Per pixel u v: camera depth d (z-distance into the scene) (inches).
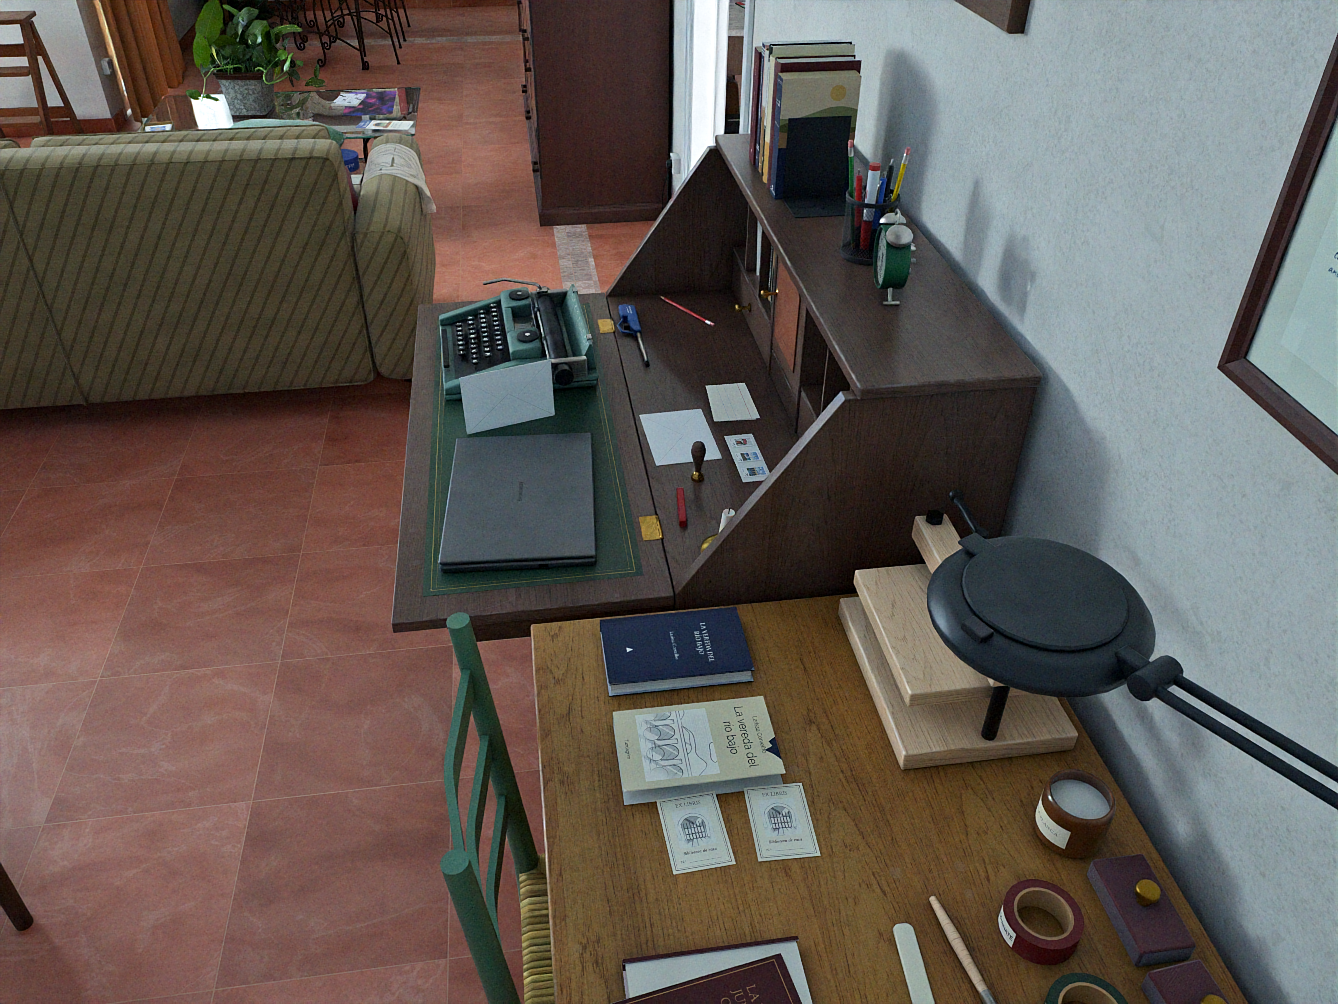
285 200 113.49
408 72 253.67
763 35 109.18
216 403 133.07
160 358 121.88
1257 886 42.11
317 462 122.84
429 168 201.12
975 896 44.95
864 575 55.28
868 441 55.60
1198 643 44.62
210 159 110.46
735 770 48.93
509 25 291.64
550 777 49.81
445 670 96.47
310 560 108.76
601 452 71.56
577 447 70.23
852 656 56.29
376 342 125.08
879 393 53.59
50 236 111.90
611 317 87.54
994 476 58.29
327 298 120.65
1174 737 46.92
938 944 43.19
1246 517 40.93
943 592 36.72
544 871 60.45
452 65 258.84
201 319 119.80
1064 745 50.92
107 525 113.19
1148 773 49.23
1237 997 41.49
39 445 125.30
